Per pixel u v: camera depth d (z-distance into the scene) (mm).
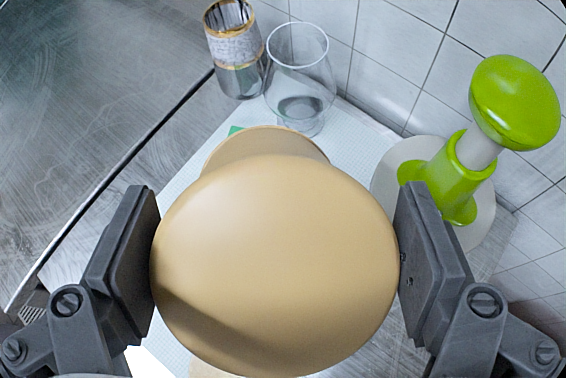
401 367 419
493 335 71
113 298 90
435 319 87
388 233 105
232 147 152
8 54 661
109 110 576
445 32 339
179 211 101
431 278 86
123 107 575
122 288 91
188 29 622
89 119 574
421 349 424
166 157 538
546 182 390
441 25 335
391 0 353
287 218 99
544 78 192
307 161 101
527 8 246
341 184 101
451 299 86
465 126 429
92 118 574
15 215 525
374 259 105
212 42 440
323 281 103
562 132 317
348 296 106
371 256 105
